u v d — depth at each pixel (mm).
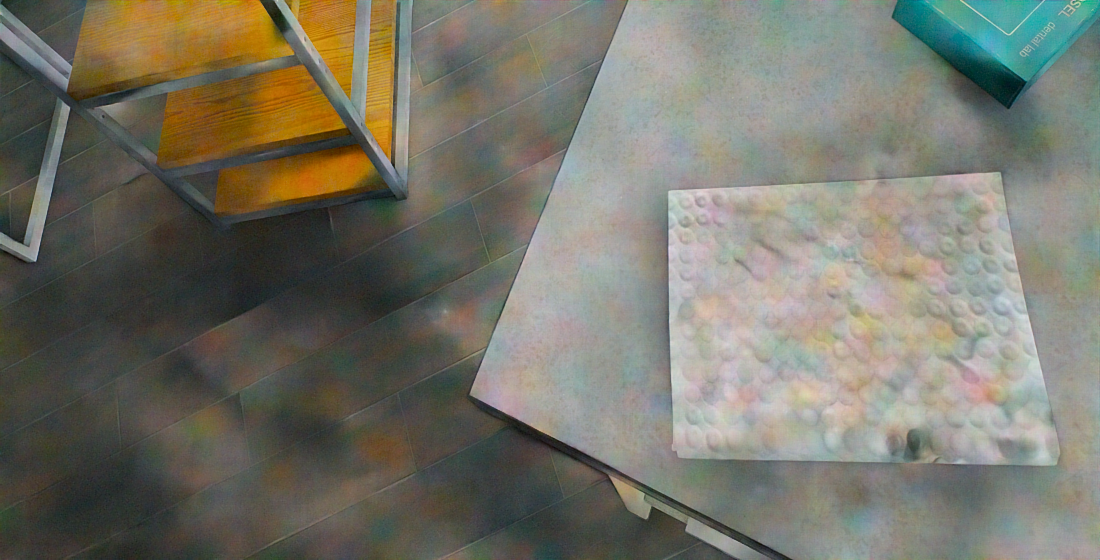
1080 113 428
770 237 421
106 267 1641
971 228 399
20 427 1544
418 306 1438
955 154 436
